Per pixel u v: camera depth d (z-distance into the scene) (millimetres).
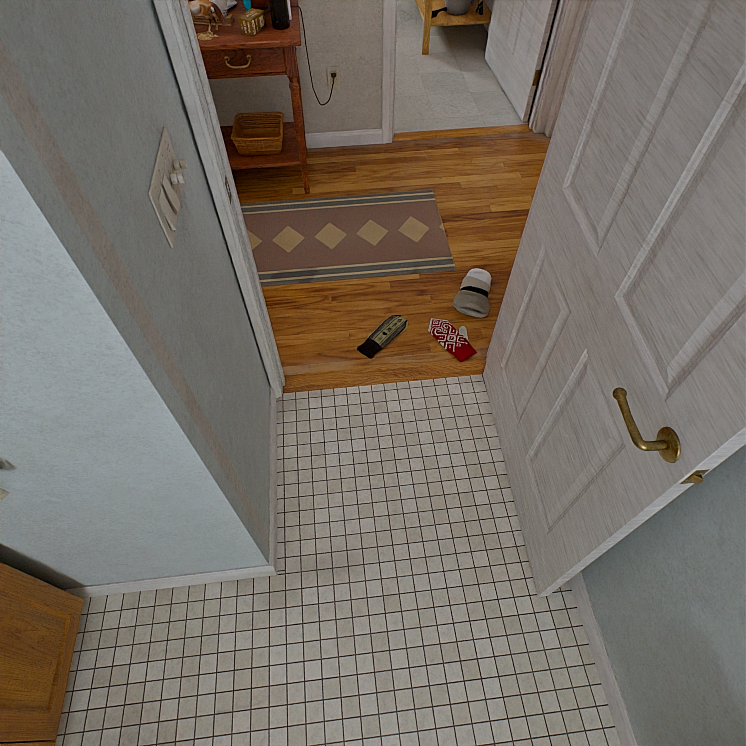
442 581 1675
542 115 3129
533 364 1536
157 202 861
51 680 1367
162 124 948
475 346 2237
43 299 612
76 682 1516
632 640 1333
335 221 2724
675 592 1131
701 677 1070
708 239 766
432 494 1847
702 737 1085
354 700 1487
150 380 768
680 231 829
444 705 1480
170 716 1467
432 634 1585
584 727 1448
